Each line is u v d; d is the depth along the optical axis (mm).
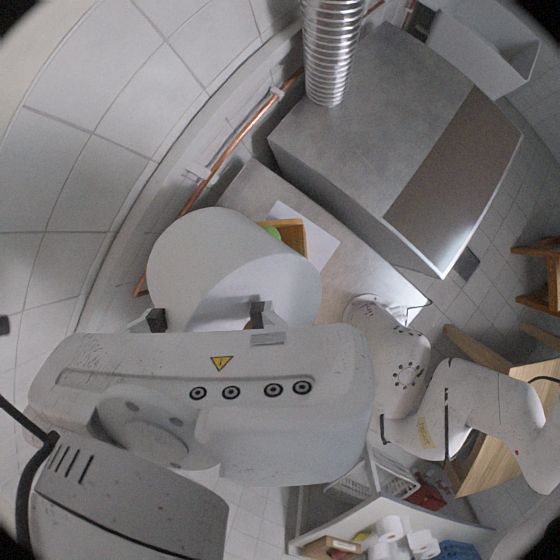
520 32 516
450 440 277
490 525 912
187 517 57
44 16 80
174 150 426
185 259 198
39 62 120
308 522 1159
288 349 130
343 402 88
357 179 615
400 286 637
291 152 624
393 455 1501
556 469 119
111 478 53
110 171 341
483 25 681
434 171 585
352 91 580
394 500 820
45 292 353
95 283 481
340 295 658
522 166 1324
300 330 142
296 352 127
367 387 95
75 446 59
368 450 1177
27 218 240
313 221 641
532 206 1356
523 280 1444
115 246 464
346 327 139
